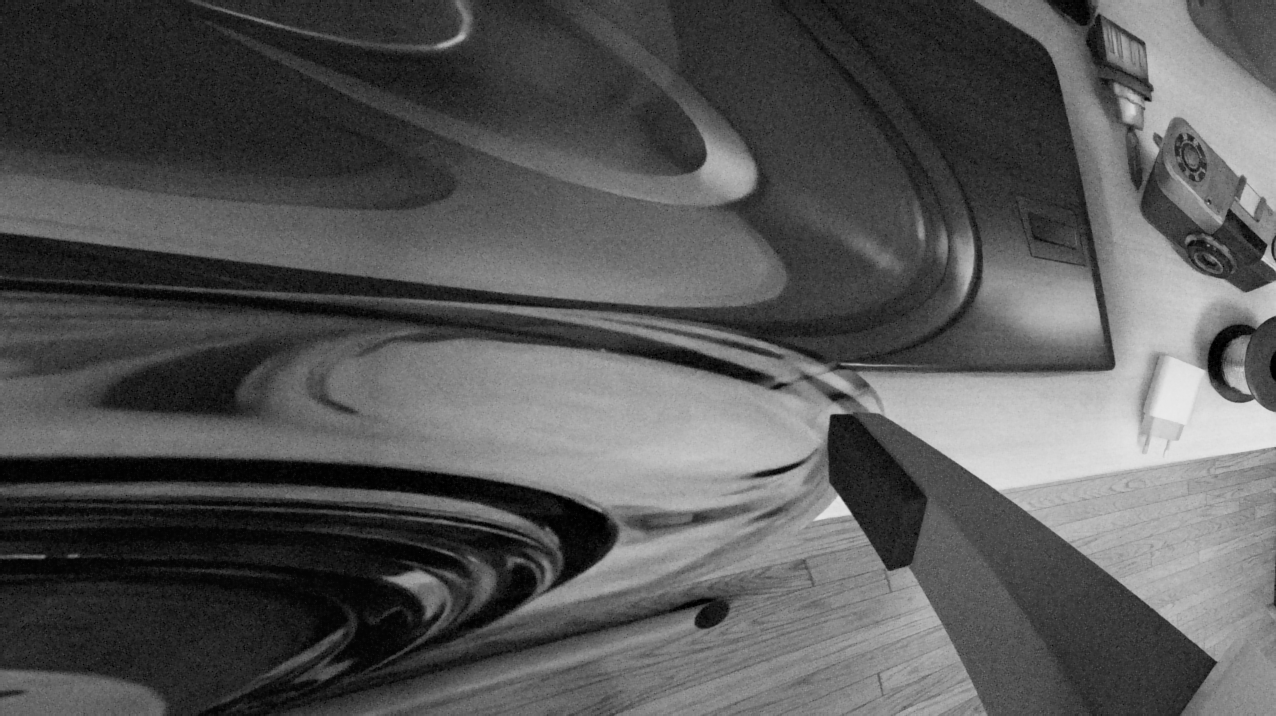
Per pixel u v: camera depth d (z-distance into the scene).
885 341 0.151
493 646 0.677
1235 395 0.298
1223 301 0.272
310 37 0.095
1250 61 0.238
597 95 0.111
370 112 0.119
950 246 0.155
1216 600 1.492
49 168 0.113
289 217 0.119
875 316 0.154
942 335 0.164
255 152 0.117
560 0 0.121
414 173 0.121
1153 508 1.191
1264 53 0.233
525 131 0.113
